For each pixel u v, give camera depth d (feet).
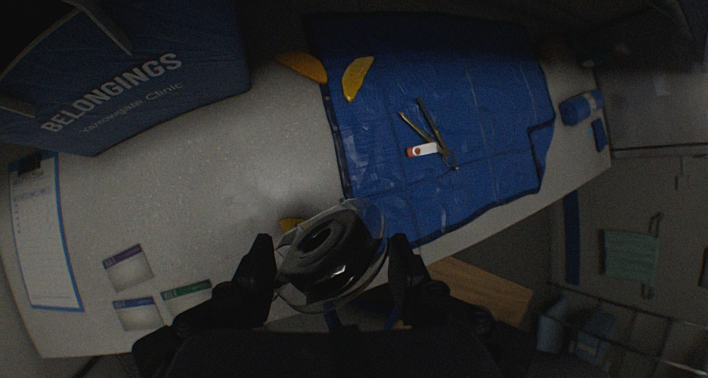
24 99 0.222
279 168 1.310
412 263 0.374
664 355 2.855
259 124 1.264
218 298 0.275
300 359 0.192
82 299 0.826
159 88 0.733
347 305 4.499
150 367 0.174
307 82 1.344
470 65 1.733
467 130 1.721
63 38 0.222
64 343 0.690
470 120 1.731
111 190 0.951
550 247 6.520
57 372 0.635
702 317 2.059
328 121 1.387
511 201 1.889
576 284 5.709
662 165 3.108
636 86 2.087
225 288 0.297
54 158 0.738
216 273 1.194
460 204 1.694
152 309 1.032
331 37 1.373
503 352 0.253
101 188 0.921
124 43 0.389
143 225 1.037
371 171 1.484
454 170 1.685
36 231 0.658
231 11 0.570
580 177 2.338
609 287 4.720
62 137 0.525
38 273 0.642
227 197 1.216
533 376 1.105
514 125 1.898
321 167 1.389
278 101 1.293
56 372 0.624
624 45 1.741
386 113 1.508
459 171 1.700
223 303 0.270
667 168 3.005
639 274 3.644
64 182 0.793
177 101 0.918
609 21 2.098
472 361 0.199
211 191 1.184
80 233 0.851
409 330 0.241
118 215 0.972
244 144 1.240
